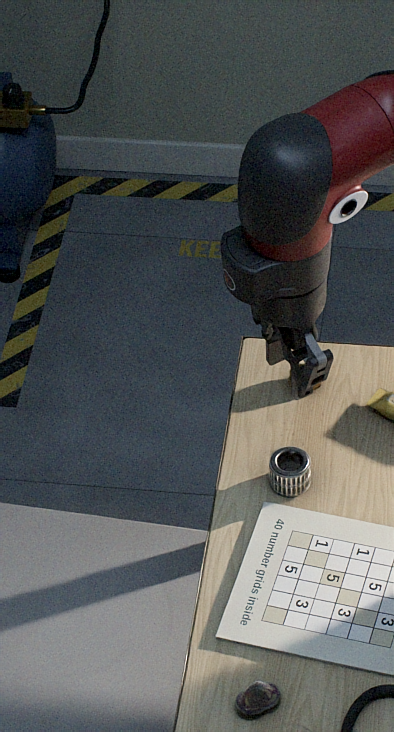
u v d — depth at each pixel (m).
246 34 3.350
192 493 3.080
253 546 2.063
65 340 3.327
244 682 1.950
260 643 1.976
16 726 2.252
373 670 1.945
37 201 3.325
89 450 3.152
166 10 3.335
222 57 3.396
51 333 3.341
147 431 3.173
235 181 3.586
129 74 3.455
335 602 2.006
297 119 1.709
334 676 1.949
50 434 3.180
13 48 3.447
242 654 1.974
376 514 2.090
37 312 3.376
